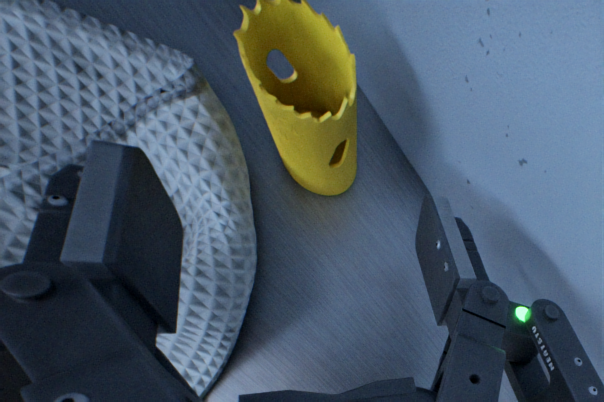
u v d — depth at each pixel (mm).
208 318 107
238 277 109
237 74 115
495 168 104
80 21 95
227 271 106
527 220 110
